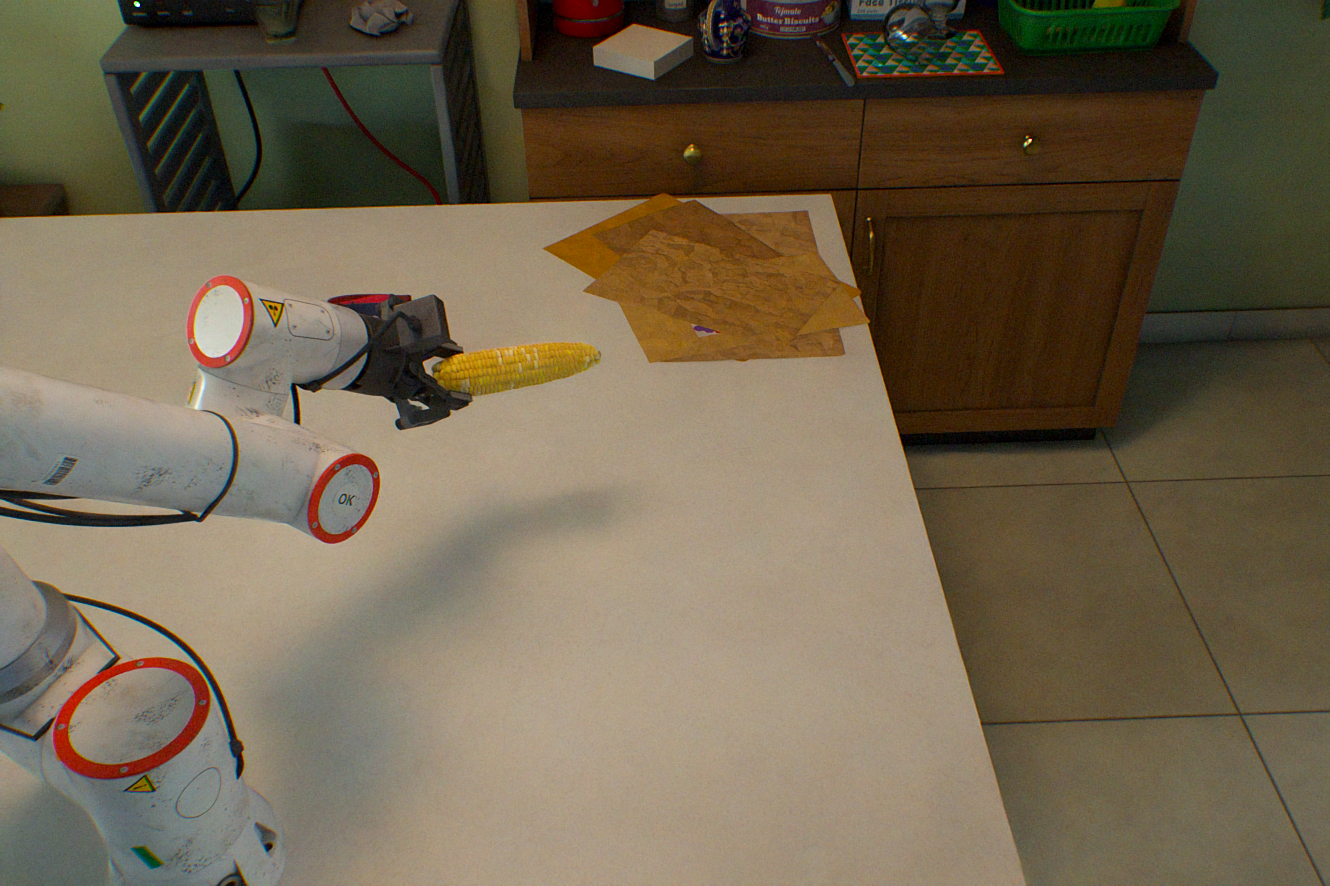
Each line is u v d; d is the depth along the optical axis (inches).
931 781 45.61
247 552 55.52
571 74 83.25
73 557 55.43
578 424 62.37
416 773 46.20
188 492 35.10
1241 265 111.40
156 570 54.72
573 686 49.31
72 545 56.04
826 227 77.43
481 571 54.38
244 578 54.26
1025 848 75.04
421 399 49.46
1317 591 91.18
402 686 49.43
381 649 50.96
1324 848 74.75
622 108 82.51
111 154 100.98
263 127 99.96
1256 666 85.77
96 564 55.06
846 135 84.28
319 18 83.28
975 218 89.03
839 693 48.85
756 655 50.43
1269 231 109.27
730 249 75.24
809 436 61.36
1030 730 81.83
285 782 45.98
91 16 93.88
